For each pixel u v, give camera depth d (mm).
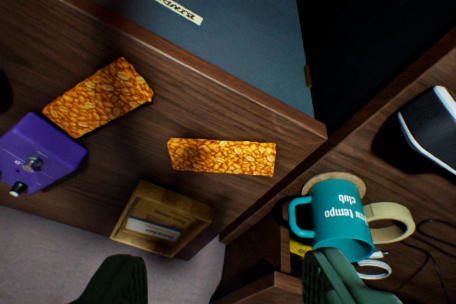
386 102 316
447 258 565
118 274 76
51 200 435
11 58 250
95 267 492
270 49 357
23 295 424
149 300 502
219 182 354
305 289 93
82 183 390
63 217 474
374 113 327
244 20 372
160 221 436
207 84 249
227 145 289
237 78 264
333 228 355
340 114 408
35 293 432
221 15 346
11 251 449
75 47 235
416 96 303
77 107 266
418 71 291
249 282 470
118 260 81
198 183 361
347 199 382
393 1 402
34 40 235
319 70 533
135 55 235
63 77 260
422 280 658
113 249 523
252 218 528
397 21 374
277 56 354
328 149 383
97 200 420
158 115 282
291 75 340
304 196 451
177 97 263
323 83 496
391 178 405
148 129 298
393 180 407
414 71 296
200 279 568
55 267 464
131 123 294
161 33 256
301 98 316
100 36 226
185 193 381
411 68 302
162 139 307
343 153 378
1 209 476
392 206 441
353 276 74
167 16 280
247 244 535
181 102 267
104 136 313
